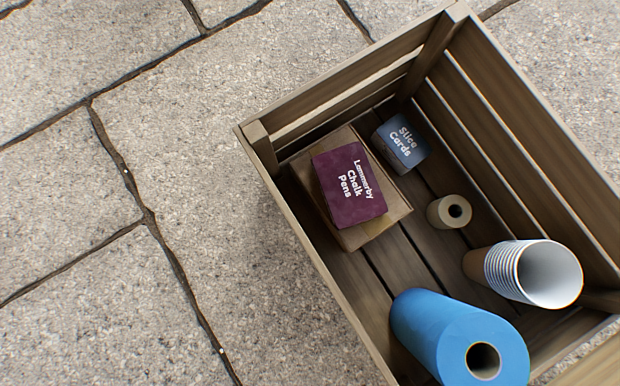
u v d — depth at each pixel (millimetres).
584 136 662
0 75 710
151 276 627
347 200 515
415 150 590
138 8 734
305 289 618
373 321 594
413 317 480
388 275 608
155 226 645
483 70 458
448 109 581
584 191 419
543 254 476
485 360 404
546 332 511
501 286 474
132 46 717
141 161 669
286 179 645
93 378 596
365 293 603
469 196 632
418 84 598
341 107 551
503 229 620
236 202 650
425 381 575
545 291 466
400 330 524
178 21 727
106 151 677
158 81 700
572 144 397
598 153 655
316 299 614
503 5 720
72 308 619
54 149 677
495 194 592
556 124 402
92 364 600
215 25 724
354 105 586
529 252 497
